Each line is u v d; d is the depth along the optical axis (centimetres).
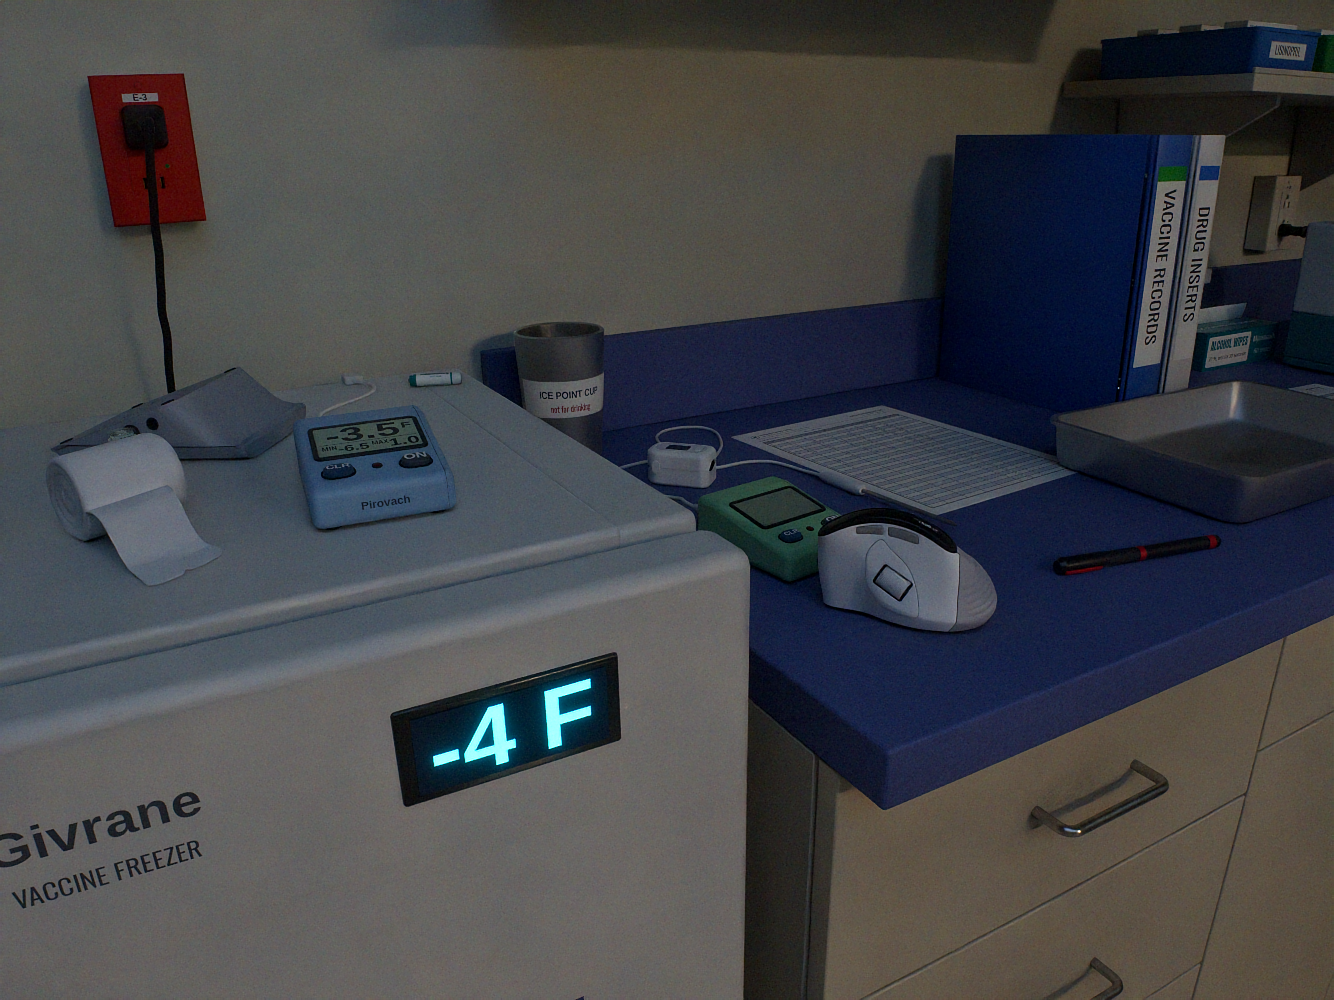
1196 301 101.5
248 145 81.9
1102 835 70.3
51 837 36.6
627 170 98.9
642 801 50.6
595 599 45.5
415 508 53.2
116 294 80.5
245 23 78.9
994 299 113.2
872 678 56.0
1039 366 109.4
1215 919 85.3
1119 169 95.7
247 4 78.5
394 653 41.4
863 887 58.3
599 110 95.6
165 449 52.9
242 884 41.2
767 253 109.9
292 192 84.7
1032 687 54.6
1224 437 97.8
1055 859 68.1
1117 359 100.3
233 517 54.5
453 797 45.0
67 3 72.6
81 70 74.4
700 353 107.0
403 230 90.3
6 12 70.9
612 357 102.1
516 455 64.1
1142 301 97.2
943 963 65.3
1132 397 101.1
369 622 42.5
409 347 93.9
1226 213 147.0
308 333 89.0
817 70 105.7
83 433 66.9
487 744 44.6
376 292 90.8
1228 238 149.0
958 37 113.3
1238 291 150.6
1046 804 65.3
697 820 52.9
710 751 51.8
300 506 55.9
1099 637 59.8
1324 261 120.6
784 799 59.5
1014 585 67.0
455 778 44.4
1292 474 76.2
